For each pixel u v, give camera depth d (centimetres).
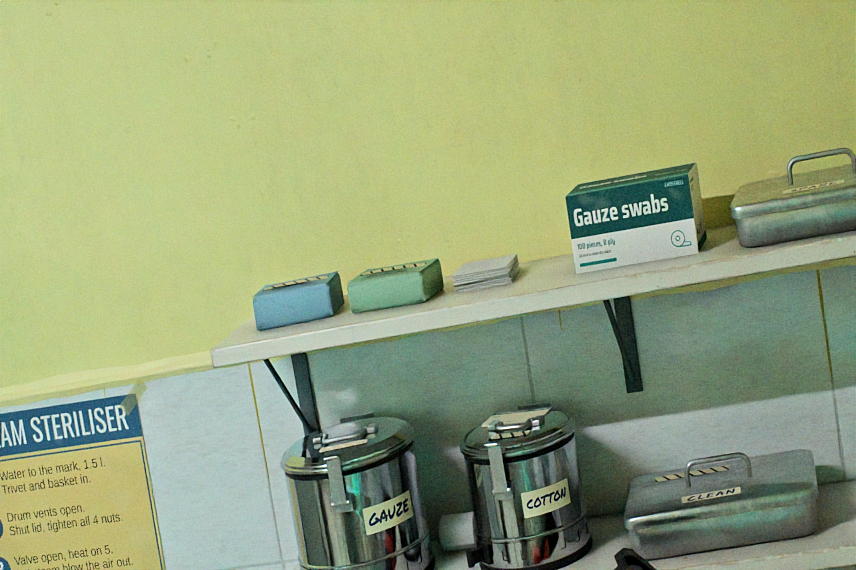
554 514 226.4
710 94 232.0
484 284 229.4
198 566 259.0
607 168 236.9
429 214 243.6
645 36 232.8
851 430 233.7
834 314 231.8
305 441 239.5
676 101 233.3
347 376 249.0
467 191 241.9
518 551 226.6
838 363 232.7
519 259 241.5
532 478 225.2
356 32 241.9
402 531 232.0
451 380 245.5
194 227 251.9
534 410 236.8
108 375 258.4
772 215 213.8
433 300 229.0
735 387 236.4
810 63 228.4
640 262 222.2
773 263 212.2
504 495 225.6
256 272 250.7
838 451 234.5
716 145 232.9
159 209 252.7
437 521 249.3
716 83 231.6
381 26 240.9
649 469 240.9
